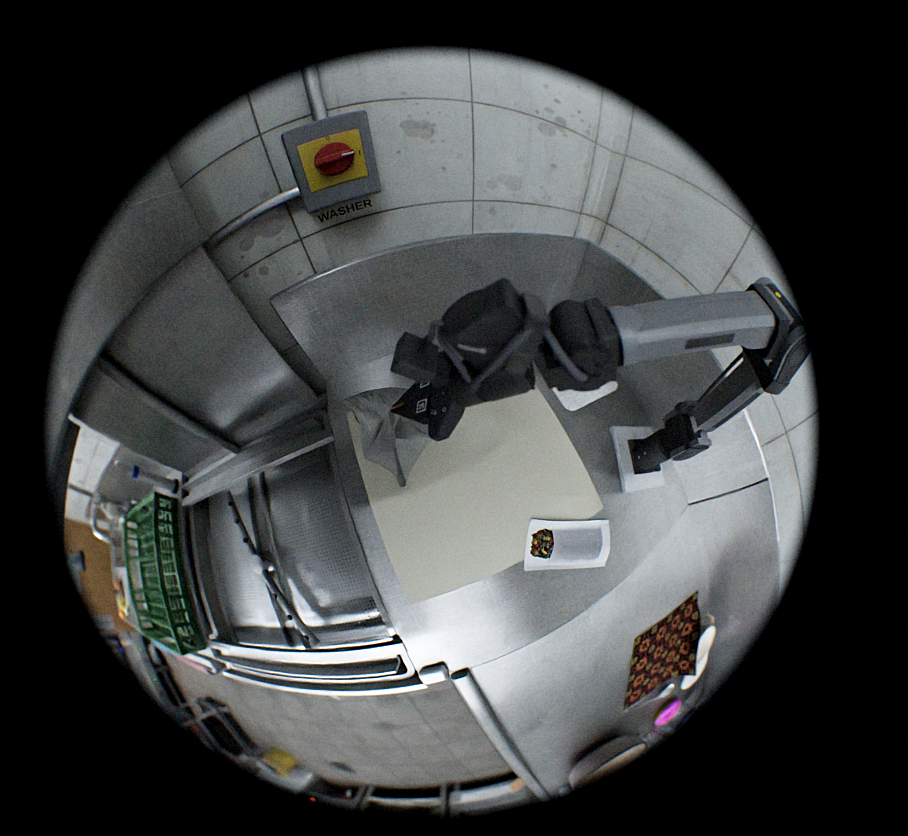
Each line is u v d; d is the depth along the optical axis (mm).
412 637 277
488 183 216
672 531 282
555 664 220
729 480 172
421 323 462
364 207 216
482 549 334
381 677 257
